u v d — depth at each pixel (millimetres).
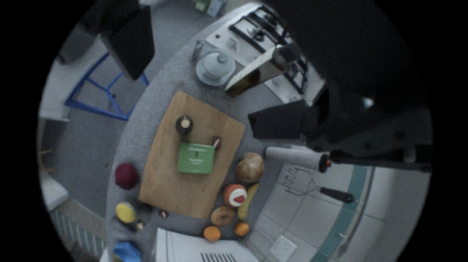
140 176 256
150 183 254
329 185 292
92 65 137
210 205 337
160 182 267
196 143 308
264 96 426
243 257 296
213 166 334
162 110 277
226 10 1033
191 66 298
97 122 644
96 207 600
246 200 381
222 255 277
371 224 114
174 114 275
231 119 349
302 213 323
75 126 463
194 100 296
